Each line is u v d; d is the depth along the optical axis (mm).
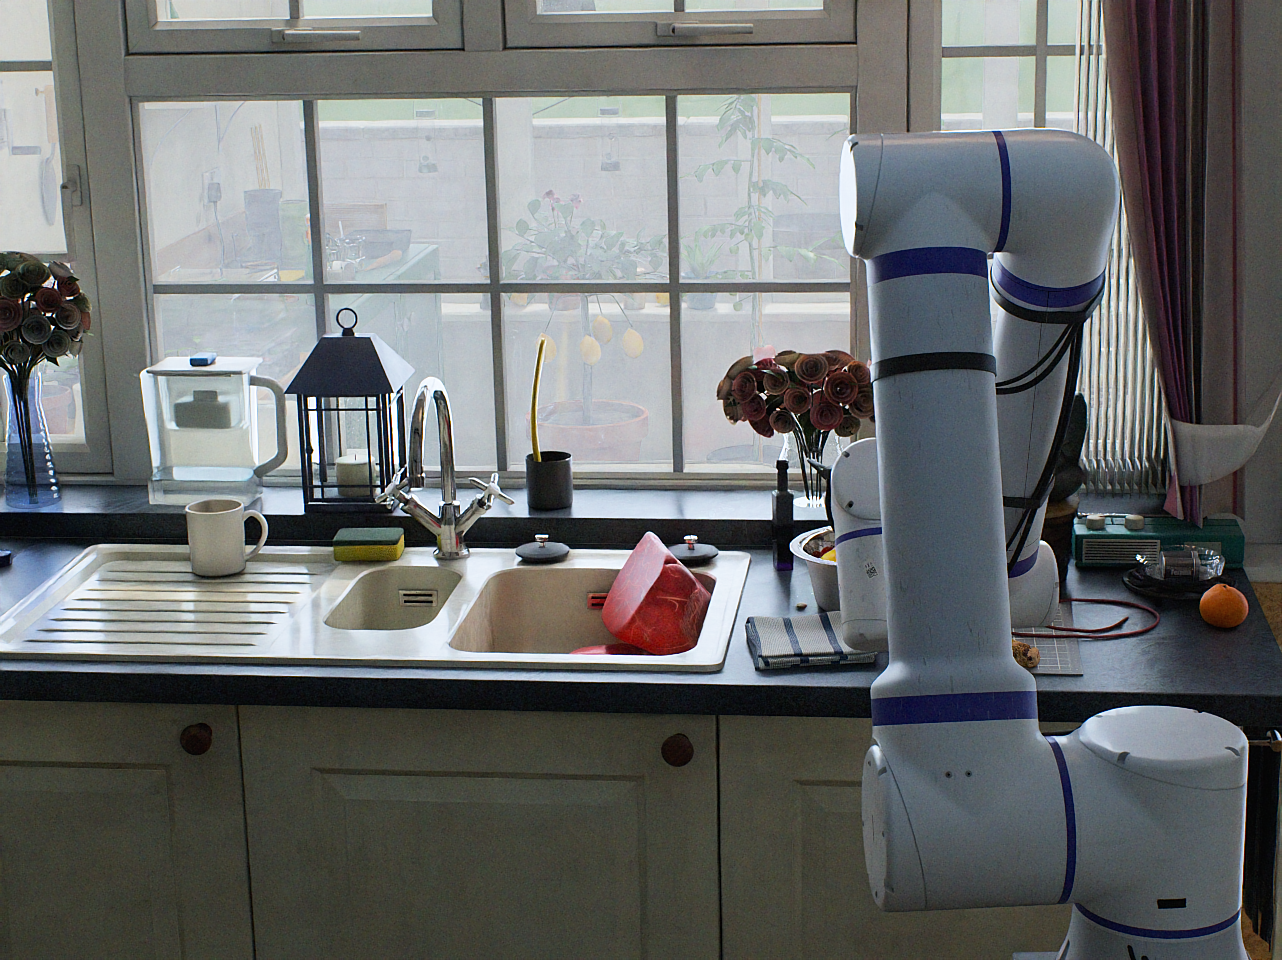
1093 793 2110
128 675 2874
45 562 3361
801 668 2829
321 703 2851
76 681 2885
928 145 2203
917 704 2123
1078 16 3231
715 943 2900
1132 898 2133
